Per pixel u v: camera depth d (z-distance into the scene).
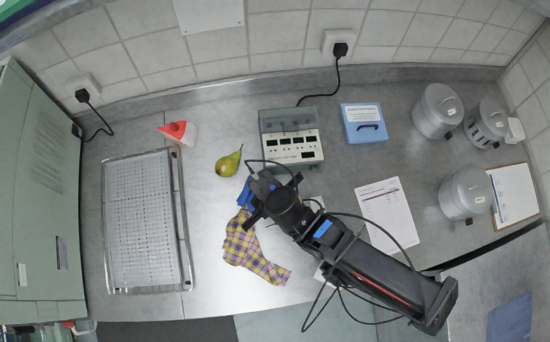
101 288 0.742
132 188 0.801
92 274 0.753
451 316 0.719
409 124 0.917
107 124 0.826
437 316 0.377
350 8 0.656
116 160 0.867
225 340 1.495
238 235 0.783
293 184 0.663
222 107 0.925
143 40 0.640
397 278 0.435
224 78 0.861
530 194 0.837
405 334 1.062
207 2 0.574
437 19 0.692
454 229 0.806
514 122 0.868
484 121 0.798
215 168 0.812
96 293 0.736
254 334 1.514
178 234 0.800
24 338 1.198
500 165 0.878
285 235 0.804
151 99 0.843
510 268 0.756
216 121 0.910
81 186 0.839
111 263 0.726
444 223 0.813
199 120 0.911
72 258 0.701
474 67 0.910
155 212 0.781
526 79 0.828
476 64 0.920
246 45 0.743
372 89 0.957
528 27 0.670
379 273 0.449
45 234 0.596
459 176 0.734
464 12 0.652
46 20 0.278
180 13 0.586
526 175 0.862
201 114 0.917
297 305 1.569
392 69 0.895
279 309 1.562
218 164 0.807
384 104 0.939
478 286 0.744
